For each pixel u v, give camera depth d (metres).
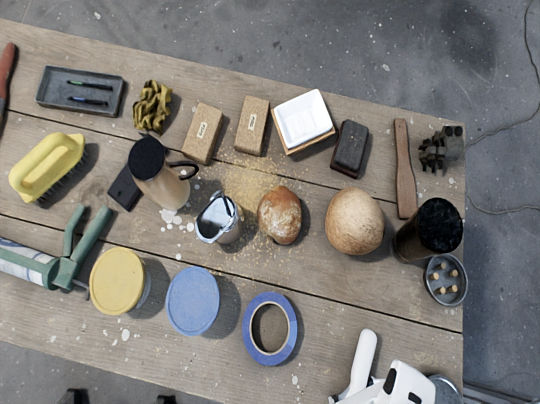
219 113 0.702
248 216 0.673
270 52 1.753
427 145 0.676
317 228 0.668
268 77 1.715
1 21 0.787
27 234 0.660
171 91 0.715
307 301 0.632
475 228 1.522
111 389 1.339
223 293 0.635
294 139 0.692
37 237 0.659
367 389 0.533
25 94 0.738
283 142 0.674
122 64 0.760
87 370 1.356
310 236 0.664
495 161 1.607
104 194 0.682
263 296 0.608
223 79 0.753
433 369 0.604
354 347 0.612
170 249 0.655
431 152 0.658
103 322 0.619
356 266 0.650
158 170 0.538
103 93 0.737
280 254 0.654
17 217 0.669
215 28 1.789
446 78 1.723
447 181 0.696
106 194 0.682
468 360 1.379
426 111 1.673
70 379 1.347
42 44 0.772
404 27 1.802
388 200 0.686
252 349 0.585
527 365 1.376
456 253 0.658
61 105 0.712
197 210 0.675
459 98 1.694
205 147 0.681
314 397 0.591
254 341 0.610
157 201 0.616
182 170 0.697
